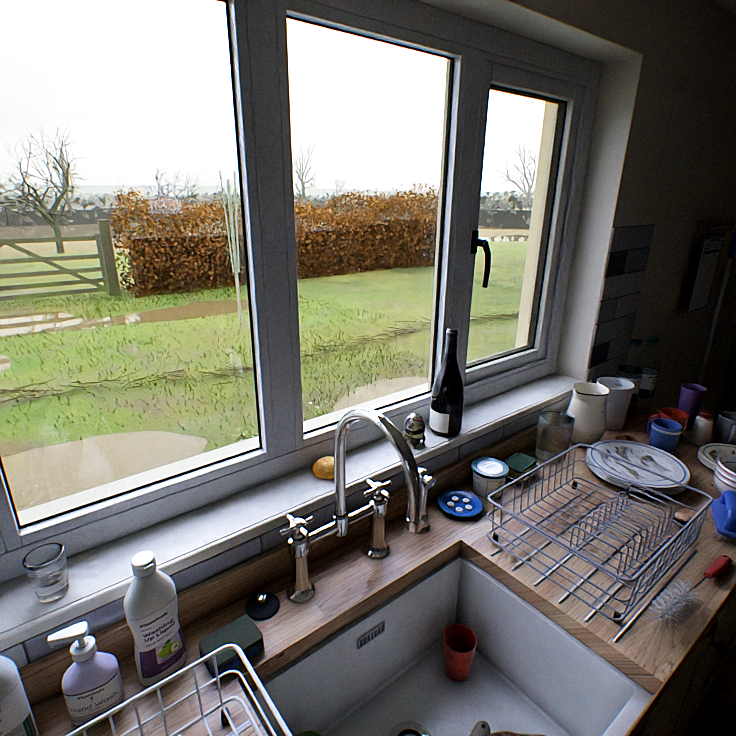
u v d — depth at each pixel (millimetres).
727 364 2796
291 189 923
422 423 1216
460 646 1090
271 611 907
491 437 1391
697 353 2390
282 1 818
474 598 1098
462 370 1441
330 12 875
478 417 1406
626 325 1758
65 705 744
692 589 911
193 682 781
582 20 1142
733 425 1488
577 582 988
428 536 1120
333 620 902
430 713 994
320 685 914
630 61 1373
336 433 891
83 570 825
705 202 1918
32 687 732
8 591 780
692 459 1457
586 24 1155
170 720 724
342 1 882
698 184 1827
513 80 1235
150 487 928
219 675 715
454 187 1192
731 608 1410
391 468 1144
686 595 903
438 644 1146
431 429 1305
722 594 961
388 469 1139
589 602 940
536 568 992
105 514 873
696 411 1603
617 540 1077
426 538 1113
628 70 1382
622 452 1436
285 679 848
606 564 1038
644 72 1374
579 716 924
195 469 986
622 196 1492
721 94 1733
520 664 1023
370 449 1225
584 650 886
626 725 759
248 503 1007
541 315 1647
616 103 1424
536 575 1006
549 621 945
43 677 738
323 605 929
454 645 1092
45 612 742
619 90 1411
